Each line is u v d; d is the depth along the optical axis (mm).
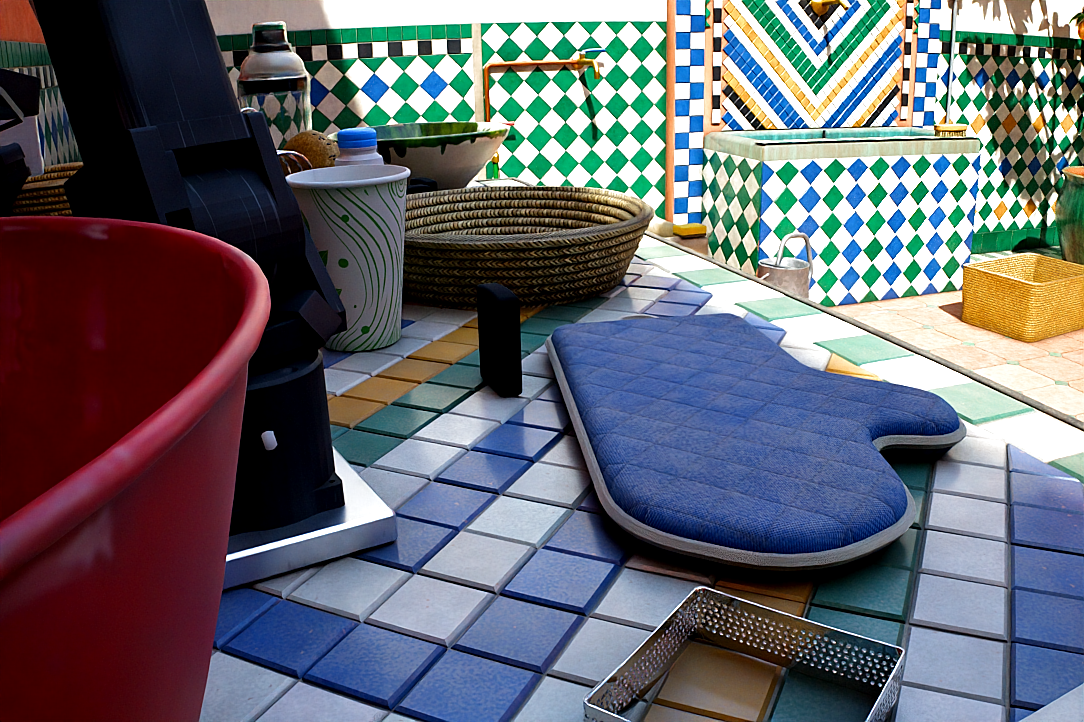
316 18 2870
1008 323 2988
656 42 3289
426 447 456
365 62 2965
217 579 139
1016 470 417
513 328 504
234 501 345
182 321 201
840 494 353
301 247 358
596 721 248
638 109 3351
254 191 342
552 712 275
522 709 276
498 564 354
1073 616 307
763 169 3071
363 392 530
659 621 318
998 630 302
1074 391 2528
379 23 2944
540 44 3146
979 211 4082
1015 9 3806
